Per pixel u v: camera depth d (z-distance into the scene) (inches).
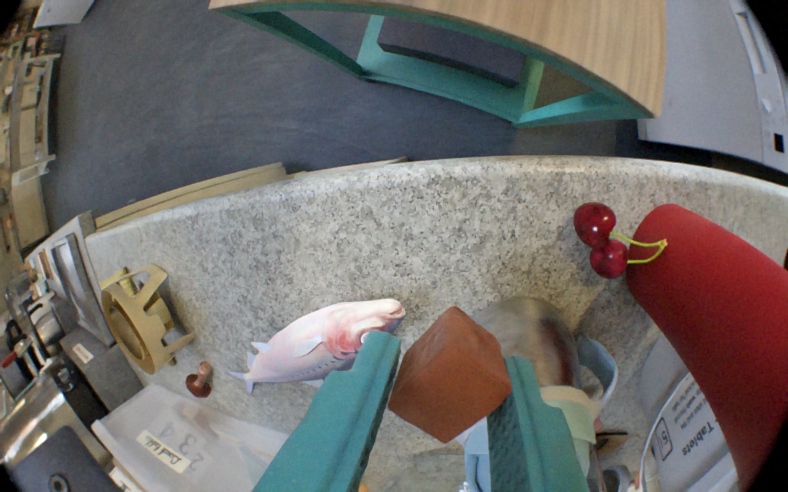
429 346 2.92
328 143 41.99
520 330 5.57
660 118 22.20
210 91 42.42
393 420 9.63
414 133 38.86
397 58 30.24
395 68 30.79
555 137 34.18
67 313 18.78
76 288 15.57
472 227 6.53
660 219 4.62
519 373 2.85
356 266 7.55
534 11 7.30
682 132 18.31
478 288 7.03
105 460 10.65
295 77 38.99
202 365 10.96
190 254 8.98
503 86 28.76
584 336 6.43
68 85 51.73
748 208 3.47
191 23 37.26
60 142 64.18
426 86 31.37
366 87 37.72
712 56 7.72
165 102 45.14
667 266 3.94
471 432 4.49
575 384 4.35
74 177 66.18
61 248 14.47
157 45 40.16
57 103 57.67
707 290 2.58
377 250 7.26
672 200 4.81
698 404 3.04
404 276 7.35
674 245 3.85
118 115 49.51
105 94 48.26
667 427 3.97
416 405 2.63
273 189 7.43
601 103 10.89
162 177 52.09
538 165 5.75
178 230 8.74
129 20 37.84
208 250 8.65
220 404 12.84
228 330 9.88
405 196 6.62
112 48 42.04
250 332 9.55
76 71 48.14
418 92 36.54
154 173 52.37
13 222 62.19
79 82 49.49
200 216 8.24
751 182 3.16
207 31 37.70
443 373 2.51
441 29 24.58
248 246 8.15
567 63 8.16
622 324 6.37
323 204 7.13
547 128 34.04
